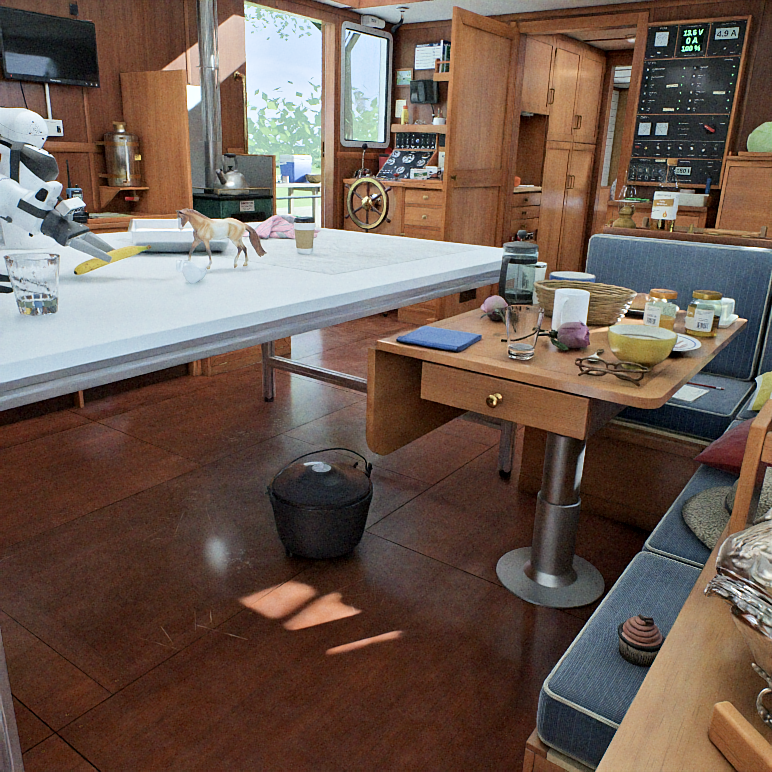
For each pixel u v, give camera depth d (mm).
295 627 1732
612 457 2259
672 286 2389
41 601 1800
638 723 420
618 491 2275
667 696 442
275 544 2095
